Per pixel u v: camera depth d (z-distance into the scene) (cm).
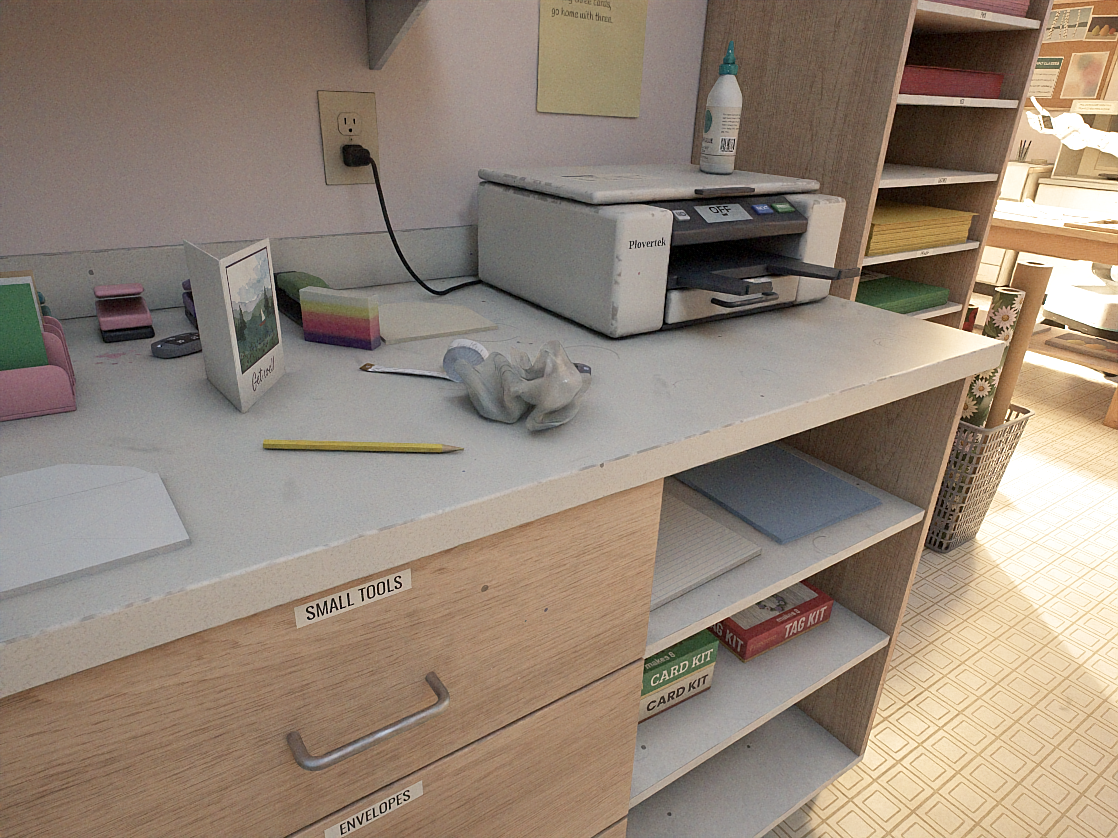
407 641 56.3
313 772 55.5
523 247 101.4
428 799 64.2
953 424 102.8
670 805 118.8
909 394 86.0
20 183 83.8
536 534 60.2
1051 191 465.6
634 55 124.0
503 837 72.8
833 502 108.1
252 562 45.7
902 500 111.1
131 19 84.3
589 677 71.6
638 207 87.8
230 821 52.7
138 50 85.6
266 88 94.5
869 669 123.3
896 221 118.4
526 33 112.0
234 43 90.8
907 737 148.4
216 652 47.2
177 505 51.5
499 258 107.5
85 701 43.4
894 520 105.6
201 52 89.2
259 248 68.3
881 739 147.7
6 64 79.6
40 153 83.9
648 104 129.7
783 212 101.0
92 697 43.6
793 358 86.5
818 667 111.1
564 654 68.0
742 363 84.2
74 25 81.6
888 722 151.8
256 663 49.2
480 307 102.0
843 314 105.8
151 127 88.9
